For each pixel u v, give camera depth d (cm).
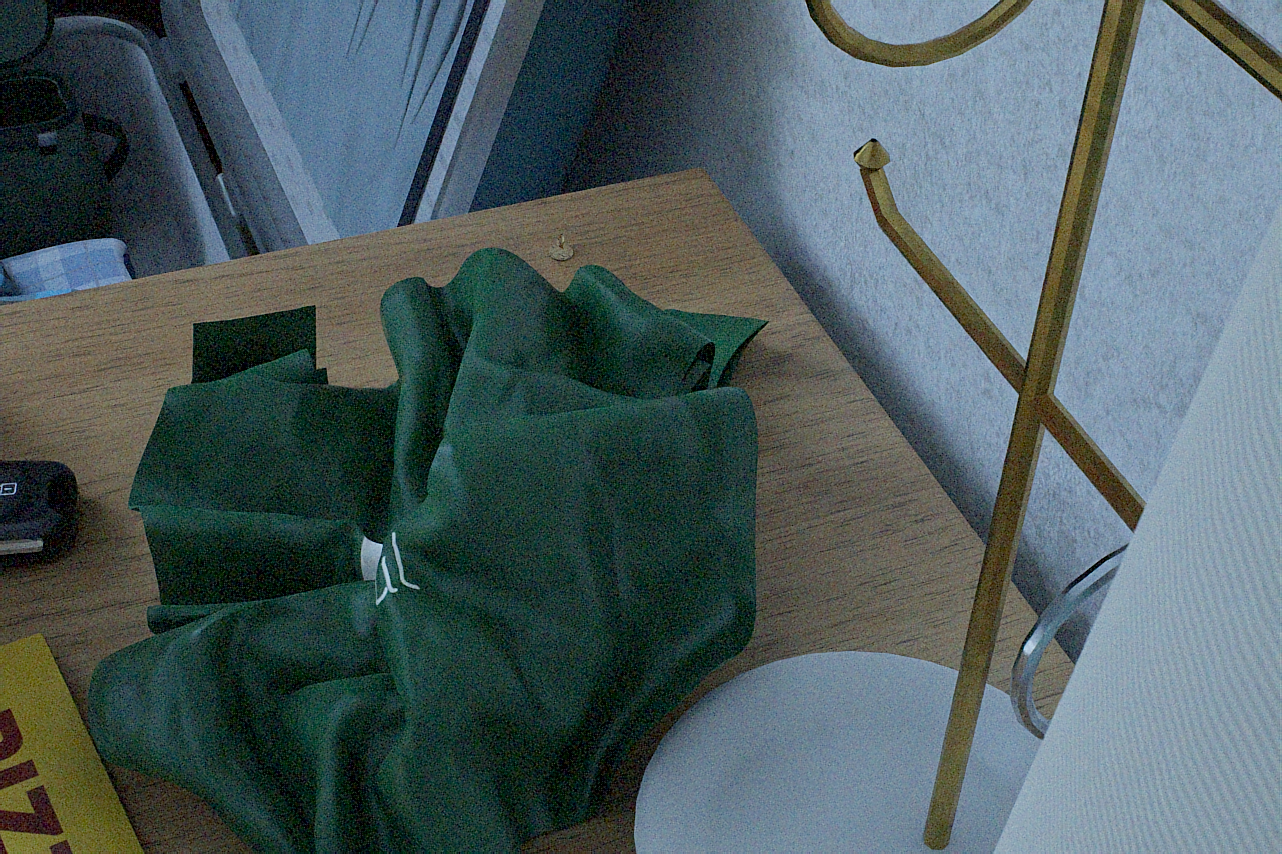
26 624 61.1
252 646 55.6
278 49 110.2
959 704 50.9
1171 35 53.8
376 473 64.7
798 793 56.2
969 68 64.6
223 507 62.5
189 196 119.9
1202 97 53.1
